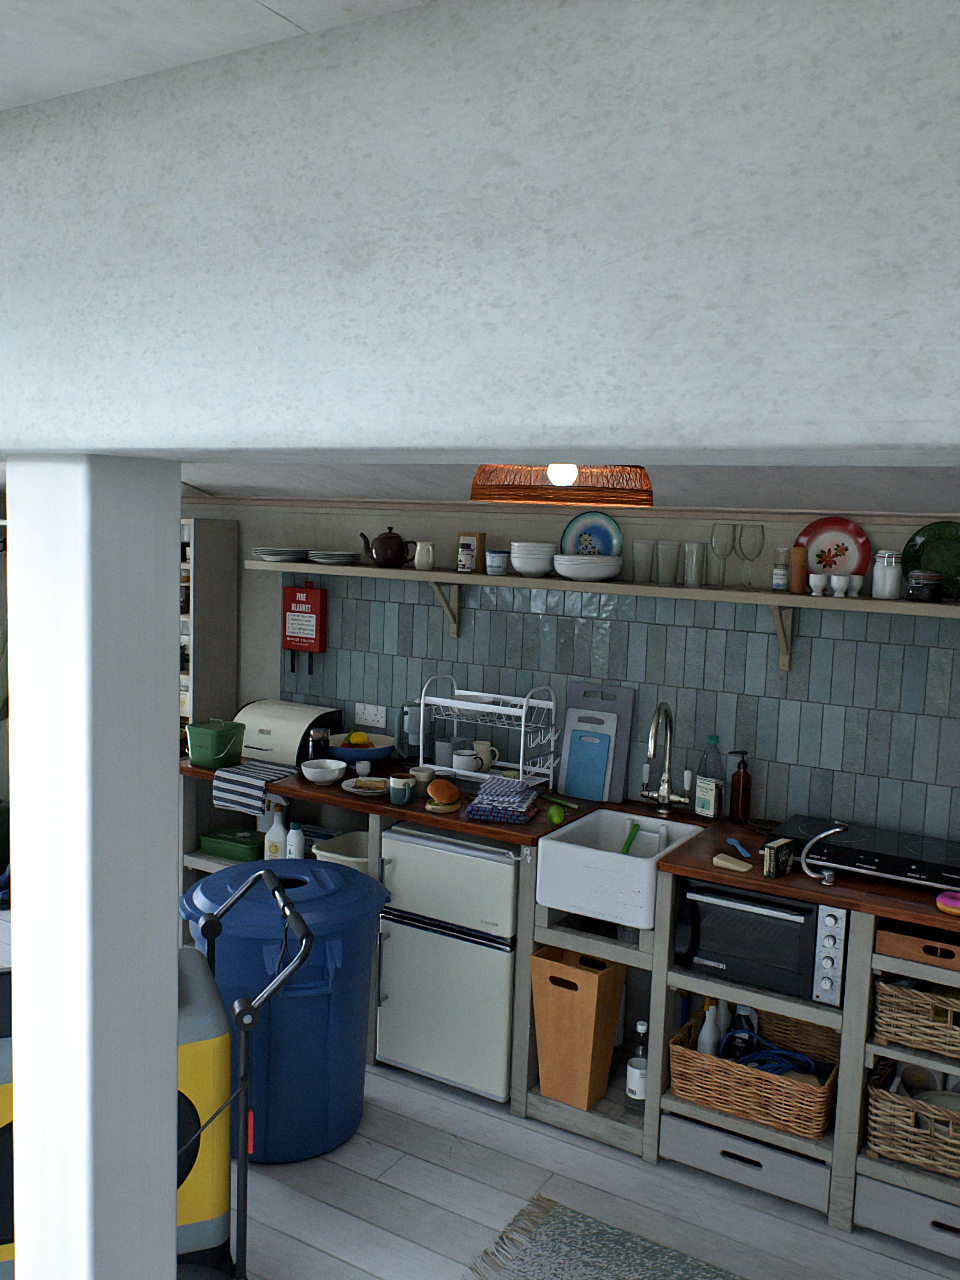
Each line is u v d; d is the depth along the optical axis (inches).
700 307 19.83
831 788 133.26
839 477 117.51
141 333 27.15
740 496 130.40
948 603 119.79
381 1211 114.15
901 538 127.23
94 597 30.11
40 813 31.59
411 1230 111.27
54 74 26.63
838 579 123.50
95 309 27.93
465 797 143.72
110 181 27.32
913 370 18.07
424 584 161.70
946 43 17.46
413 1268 105.65
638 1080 127.20
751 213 19.24
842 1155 112.97
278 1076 119.83
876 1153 111.88
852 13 18.15
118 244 27.33
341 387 24.11
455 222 22.32
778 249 19.04
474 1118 132.53
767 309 19.22
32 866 31.96
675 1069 122.83
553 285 21.30
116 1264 32.88
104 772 30.92
